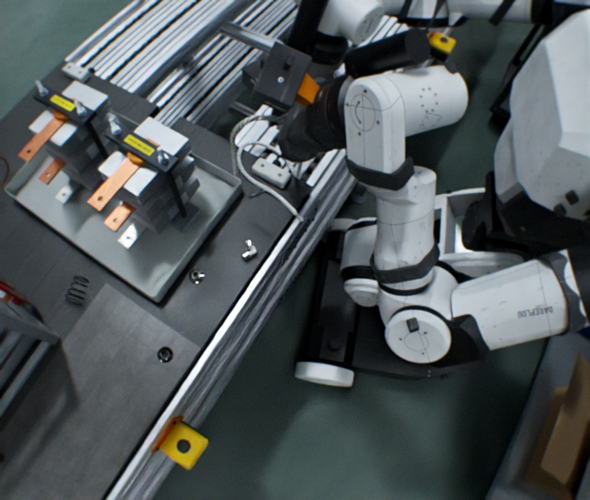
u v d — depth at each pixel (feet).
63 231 2.704
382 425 4.675
